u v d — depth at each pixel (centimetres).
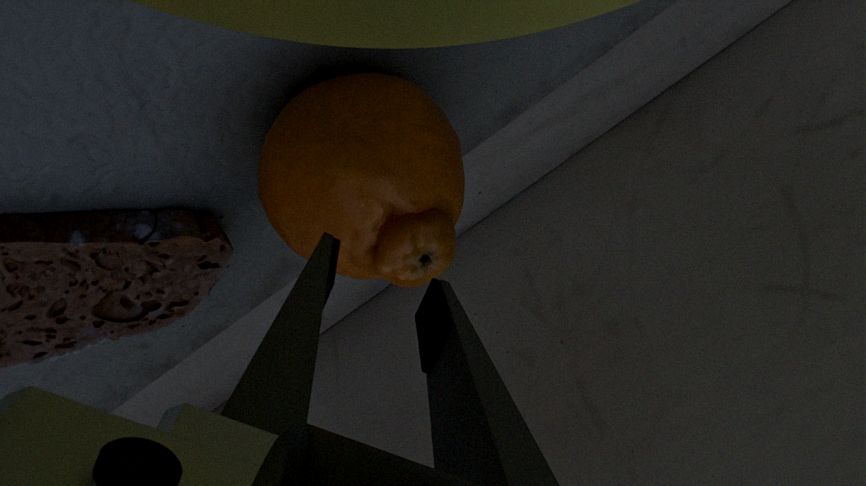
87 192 28.3
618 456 32.3
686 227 34.7
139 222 29.2
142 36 24.7
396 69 29.8
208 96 27.3
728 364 31.8
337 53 28.2
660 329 33.5
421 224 25.3
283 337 12.1
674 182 35.7
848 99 33.7
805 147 33.7
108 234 28.4
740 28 36.4
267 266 35.2
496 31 10.6
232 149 29.5
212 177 30.1
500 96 33.1
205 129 28.3
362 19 9.4
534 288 36.8
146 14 24.2
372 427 37.8
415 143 25.8
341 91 26.3
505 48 31.2
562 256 36.8
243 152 29.8
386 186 25.2
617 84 35.8
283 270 35.8
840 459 28.9
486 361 15.2
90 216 28.6
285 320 12.8
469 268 38.7
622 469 32.1
